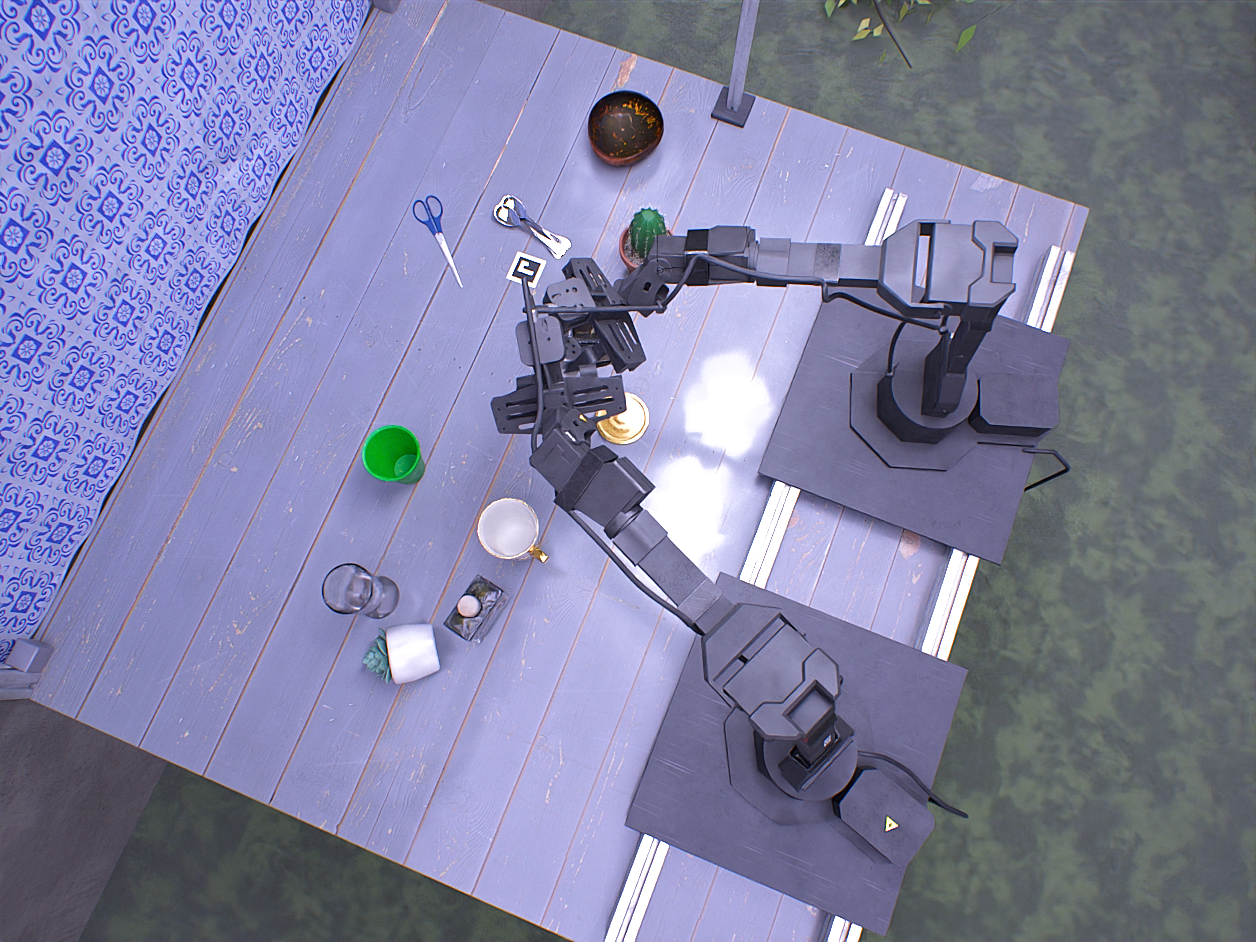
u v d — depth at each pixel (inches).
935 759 46.21
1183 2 97.20
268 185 55.59
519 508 47.81
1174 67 95.39
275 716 48.91
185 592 50.51
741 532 50.87
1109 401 87.11
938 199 55.42
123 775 73.96
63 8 37.42
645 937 46.16
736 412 52.48
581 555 50.69
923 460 49.44
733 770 45.88
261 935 77.27
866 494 49.41
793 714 31.18
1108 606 82.66
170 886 78.27
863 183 55.74
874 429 49.88
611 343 39.02
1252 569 83.25
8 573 46.41
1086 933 76.45
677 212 55.46
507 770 48.11
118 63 41.19
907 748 46.35
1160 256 90.49
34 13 36.12
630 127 56.53
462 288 54.49
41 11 36.43
